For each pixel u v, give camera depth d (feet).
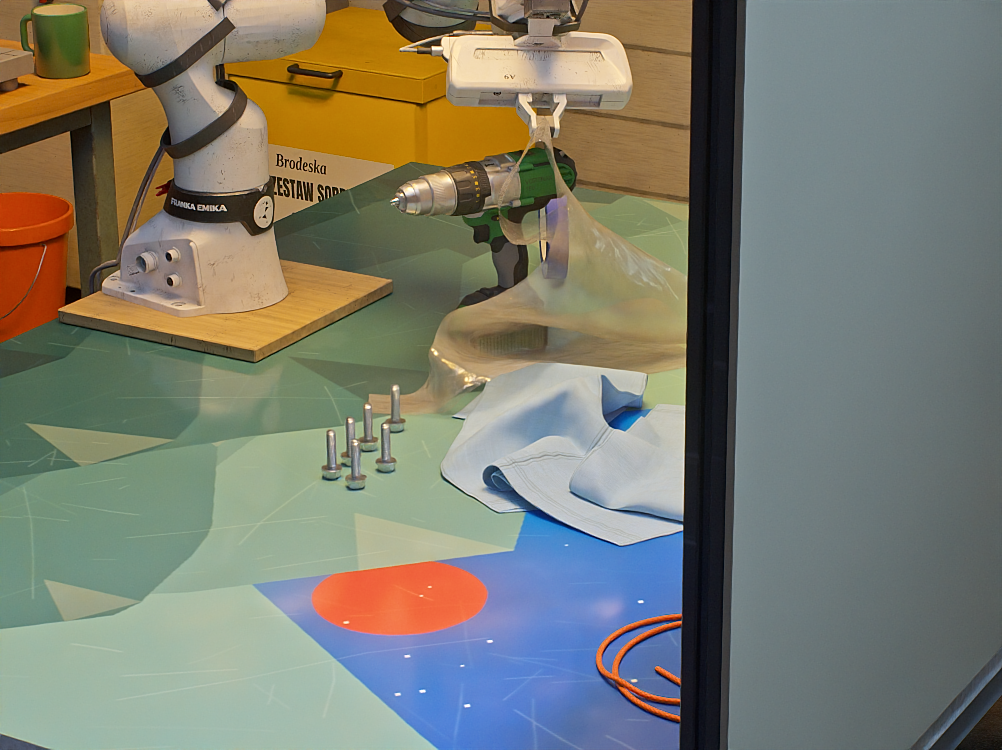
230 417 8.811
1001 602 7.037
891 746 6.440
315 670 7.017
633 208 11.111
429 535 7.862
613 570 7.611
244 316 9.640
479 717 6.754
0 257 16.283
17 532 7.910
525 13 8.941
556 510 7.976
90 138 12.197
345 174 15.740
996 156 6.363
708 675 5.469
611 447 8.204
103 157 12.282
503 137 16.121
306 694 6.885
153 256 9.745
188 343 9.450
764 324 5.283
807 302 5.463
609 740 6.630
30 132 11.816
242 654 7.112
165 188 9.797
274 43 9.458
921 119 5.866
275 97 15.837
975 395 6.539
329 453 8.263
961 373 6.415
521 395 8.873
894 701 6.401
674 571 7.601
